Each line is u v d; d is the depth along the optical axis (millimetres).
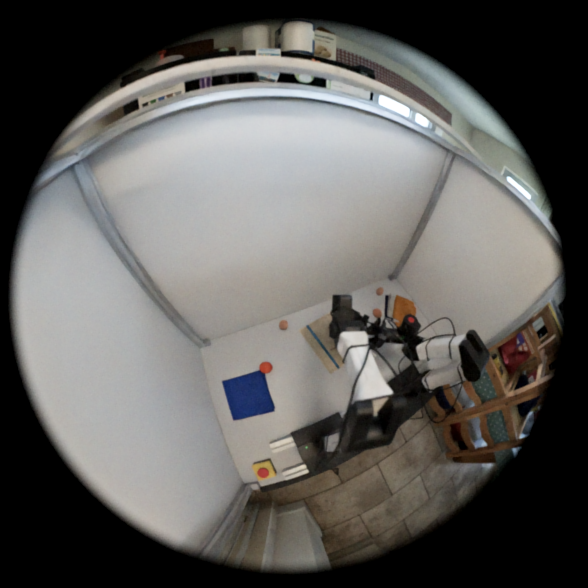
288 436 557
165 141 201
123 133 136
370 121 284
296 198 426
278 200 413
